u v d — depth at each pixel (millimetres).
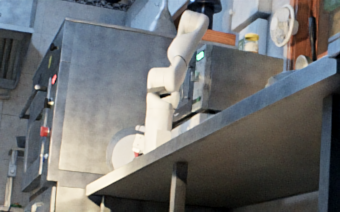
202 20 2944
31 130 4289
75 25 3447
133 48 3569
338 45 1278
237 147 2113
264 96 1618
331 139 1483
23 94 6113
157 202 3501
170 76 2629
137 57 3574
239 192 3058
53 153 3341
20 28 5138
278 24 3186
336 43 1285
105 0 6522
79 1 6416
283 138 1964
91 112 3443
